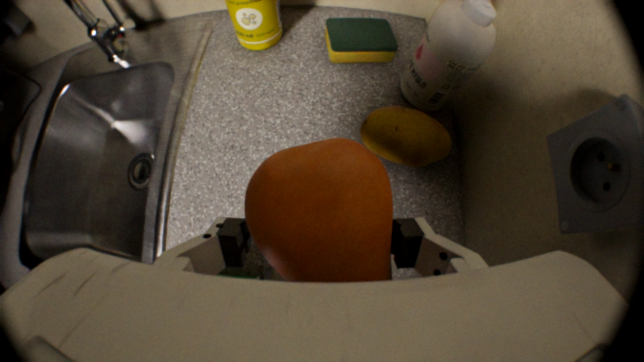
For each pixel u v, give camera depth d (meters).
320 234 0.074
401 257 0.091
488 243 0.215
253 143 0.277
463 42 0.167
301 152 0.089
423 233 0.088
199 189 0.263
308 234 0.075
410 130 0.223
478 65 0.187
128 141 0.462
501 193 0.203
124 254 0.395
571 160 0.092
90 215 0.412
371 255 0.081
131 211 0.420
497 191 0.209
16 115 0.306
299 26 0.327
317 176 0.077
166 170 0.264
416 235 0.087
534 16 0.129
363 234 0.077
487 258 0.213
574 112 0.109
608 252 0.072
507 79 0.186
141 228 0.412
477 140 0.248
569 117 0.114
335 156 0.081
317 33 0.323
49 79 0.325
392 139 0.223
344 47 0.277
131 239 0.405
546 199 0.140
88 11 0.218
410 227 0.093
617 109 0.055
